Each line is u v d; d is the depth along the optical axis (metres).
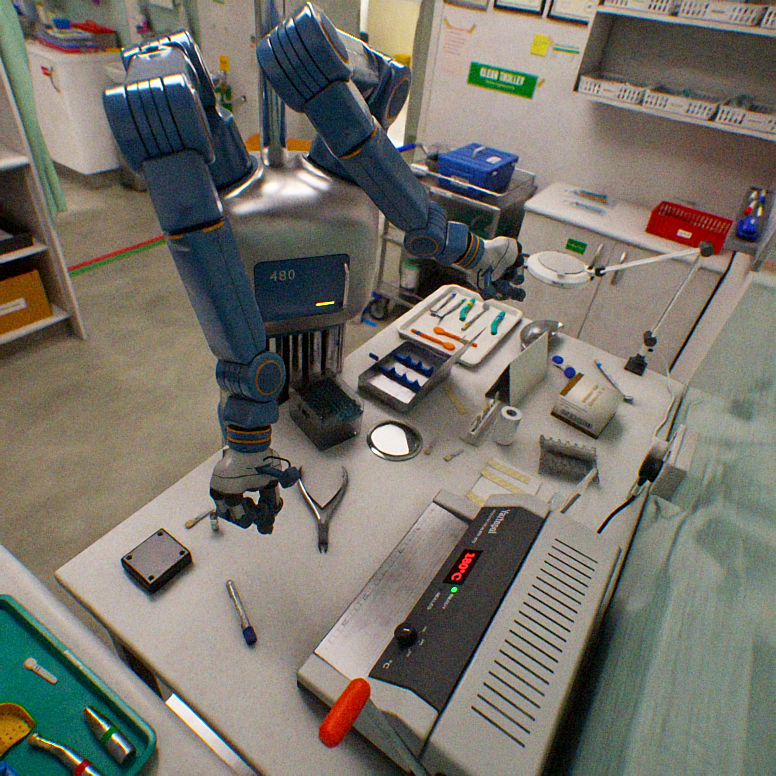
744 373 0.768
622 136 2.415
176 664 0.741
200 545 0.886
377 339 1.405
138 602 0.802
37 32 3.681
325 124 0.700
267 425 0.731
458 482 1.055
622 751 0.474
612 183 2.530
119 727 0.675
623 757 0.464
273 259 0.954
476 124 2.755
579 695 0.767
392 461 1.079
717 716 0.336
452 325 1.491
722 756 0.308
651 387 1.376
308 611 0.820
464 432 1.160
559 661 0.652
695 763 0.335
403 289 2.927
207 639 0.771
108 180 4.179
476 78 2.643
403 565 0.845
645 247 2.165
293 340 1.138
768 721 0.281
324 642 0.739
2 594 0.769
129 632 0.767
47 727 0.669
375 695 0.624
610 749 0.509
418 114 5.663
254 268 0.950
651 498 1.028
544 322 1.510
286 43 0.641
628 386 1.368
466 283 3.127
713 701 0.351
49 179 2.321
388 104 0.947
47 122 3.920
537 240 2.426
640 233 2.216
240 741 0.680
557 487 1.073
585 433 1.206
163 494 0.956
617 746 0.493
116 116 0.543
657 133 2.335
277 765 0.665
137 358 2.610
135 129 0.549
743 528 0.454
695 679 0.395
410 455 1.090
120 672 0.727
